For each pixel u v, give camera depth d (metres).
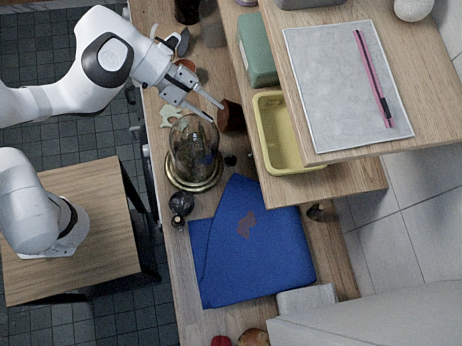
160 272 1.988
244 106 0.940
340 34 0.647
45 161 2.123
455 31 0.636
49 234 0.809
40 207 0.815
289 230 1.141
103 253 1.150
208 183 1.200
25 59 2.310
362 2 0.676
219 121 1.268
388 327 0.387
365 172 0.912
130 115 2.252
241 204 1.200
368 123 0.600
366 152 0.584
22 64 2.298
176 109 1.287
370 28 0.655
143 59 0.755
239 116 1.217
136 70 0.765
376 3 0.678
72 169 1.223
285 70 0.618
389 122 0.590
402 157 0.837
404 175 0.840
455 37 0.638
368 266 1.076
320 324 0.507
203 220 1.181
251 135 0.917
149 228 2.055
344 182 0.899
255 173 1.248
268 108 0.938
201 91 0.835
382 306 0.559
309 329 0.495
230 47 0.991
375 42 0.646
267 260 1.143
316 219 1.217
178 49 1.367
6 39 2.343
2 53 2.310
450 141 0.610
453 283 0.670
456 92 0.633
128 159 2.166
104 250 1.153
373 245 1.028
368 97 0.607
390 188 0.903
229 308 1.111
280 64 0.622
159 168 1.227
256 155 0.902
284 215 1.158
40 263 1.126
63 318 1.882
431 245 0.788
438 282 0.744
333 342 0.380
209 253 1.139
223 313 1.105
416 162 0.792
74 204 1.165
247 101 0.945
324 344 0.407
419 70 0.640
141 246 1.876
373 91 0.611
